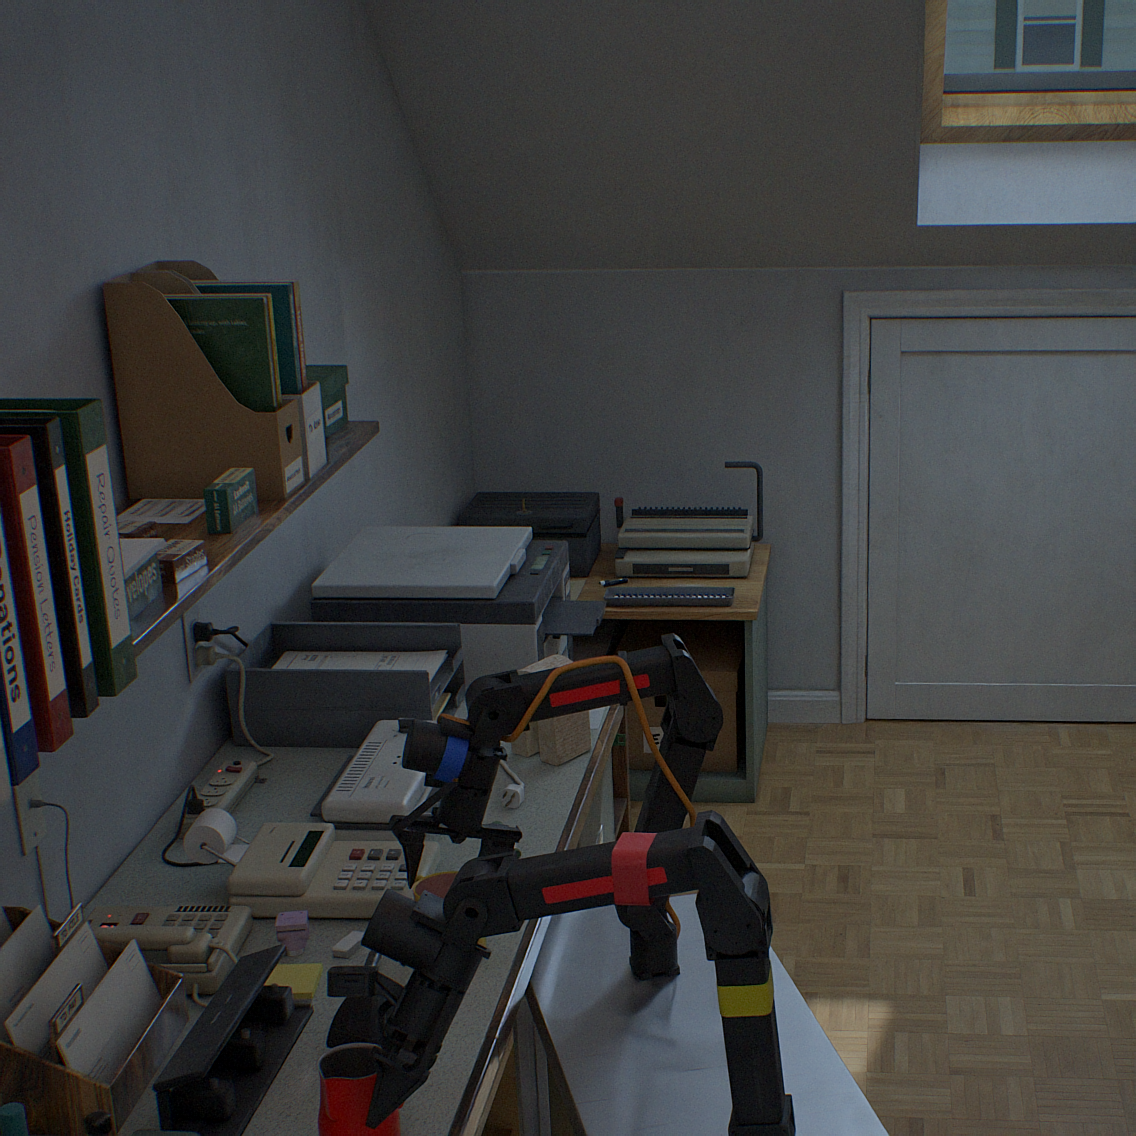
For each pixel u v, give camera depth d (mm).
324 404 3160
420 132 4544
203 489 2820
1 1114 2026
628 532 5035
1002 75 4629
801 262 4986
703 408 5162
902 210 4753
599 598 4842
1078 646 5310
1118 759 5140
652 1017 2498
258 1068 2274
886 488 5195
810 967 4122
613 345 5124
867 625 5363
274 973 2493
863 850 4654
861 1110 2286
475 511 5025
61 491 1936
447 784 2460
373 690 3190
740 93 4359
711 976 2595
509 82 4358
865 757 5193
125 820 2882
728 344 5096
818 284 5019
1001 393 5085
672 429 5190
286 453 2815
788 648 5379
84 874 2737
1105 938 4212
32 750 1870
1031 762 5134
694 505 5259
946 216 4792
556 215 4837
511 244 4966
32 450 1861
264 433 2780
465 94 4404
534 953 2591
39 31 2554
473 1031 2364
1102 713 5364
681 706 2446
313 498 3805
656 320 5091
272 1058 2295
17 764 1839
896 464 5170
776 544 5276
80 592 1986
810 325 5058
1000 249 4893
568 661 3147
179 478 2818
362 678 3185
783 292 5035
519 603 3505
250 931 2624
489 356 5165
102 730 2793
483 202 4798
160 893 2738
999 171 4743
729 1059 1977
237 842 2892
